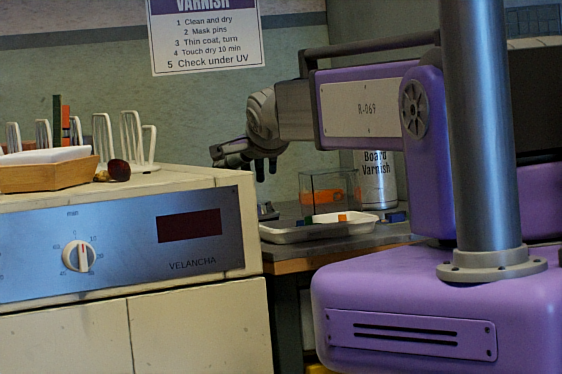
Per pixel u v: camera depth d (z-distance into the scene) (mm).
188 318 1692
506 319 1025
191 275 1694
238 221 1712
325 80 1539
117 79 2317
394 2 2189
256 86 2412
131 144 2332
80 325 1642
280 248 1788
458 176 1070
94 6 2296
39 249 1620
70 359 1639
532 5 2455
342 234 1847
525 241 1207
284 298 1794
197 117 2374
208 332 1703
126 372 1666
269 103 1753
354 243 1791
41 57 2267
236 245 1712
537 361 1011
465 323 1051
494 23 1051
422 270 1127
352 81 1467
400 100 1256
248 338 1724
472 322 1046
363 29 2308
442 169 1204
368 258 1226
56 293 1630
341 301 1141
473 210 1064
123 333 1662
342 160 2455
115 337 1659
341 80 1496
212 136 2386
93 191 1644
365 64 1516
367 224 1855
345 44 1577
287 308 1796
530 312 1009
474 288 1050
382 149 1421
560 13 2477
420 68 1222
